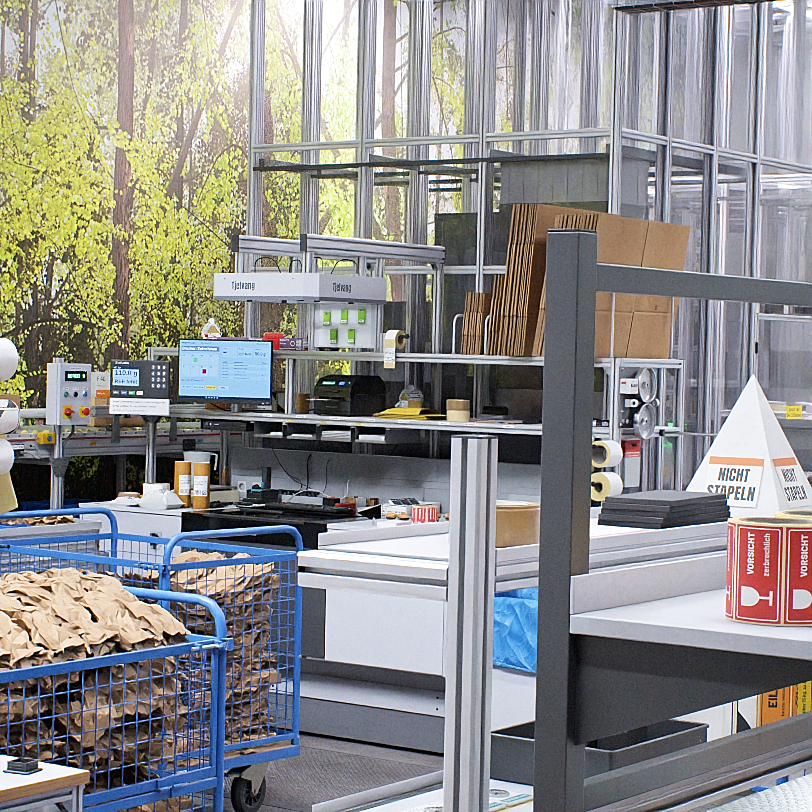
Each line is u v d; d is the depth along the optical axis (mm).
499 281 9430
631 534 2557
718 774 2772
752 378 3096
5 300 10862
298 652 7998
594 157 9995
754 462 3042
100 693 5368
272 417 10218
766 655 2059
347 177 11469
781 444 3090
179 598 5675
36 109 10997
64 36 11147
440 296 10338
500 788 2652
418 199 11141
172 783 5457
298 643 7996
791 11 14782
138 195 11657
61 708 5241
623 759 2621
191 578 8015
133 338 11663
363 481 10384
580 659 2199
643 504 2812
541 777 2208
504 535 2480
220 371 10251
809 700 3215
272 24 12566
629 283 2287
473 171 10920
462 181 11515
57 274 11163
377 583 2354
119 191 11531
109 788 5500
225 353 10240
